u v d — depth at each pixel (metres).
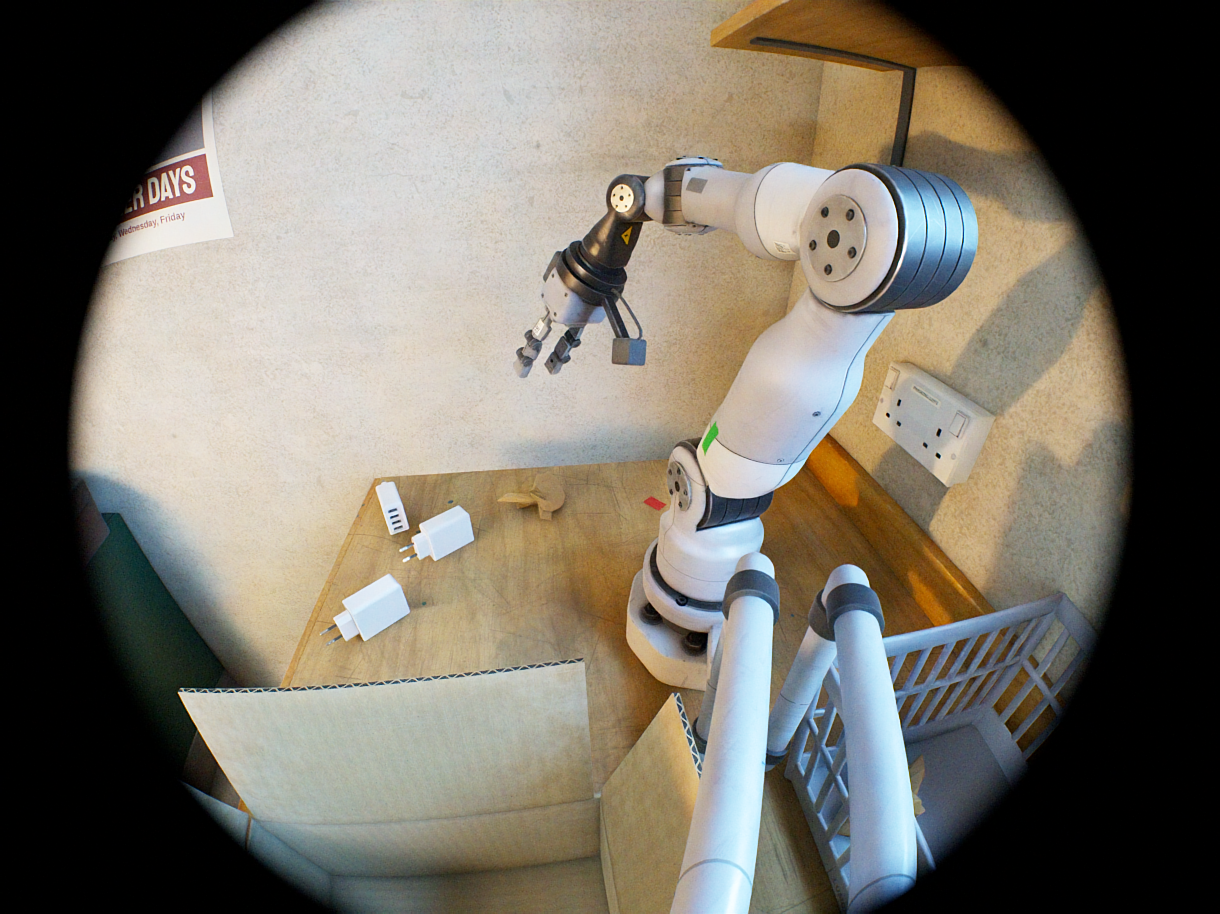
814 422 0.262
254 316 0.741
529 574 0.579
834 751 0.364
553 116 0.646
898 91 0.494
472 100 0.621
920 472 0.543
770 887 0.302
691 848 0.104
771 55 0.624
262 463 0.893
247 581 1.057
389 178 0.662
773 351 0.255
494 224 0.718
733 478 0.321
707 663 0.397
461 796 0.238
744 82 0.643
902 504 0.578
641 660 0.473
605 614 0.528
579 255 0.416
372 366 0.817
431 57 0.583
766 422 0.274
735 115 0.667
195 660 1.102
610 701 0.440
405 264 0.733
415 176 0.666
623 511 0.683
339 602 0.536
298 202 0.660
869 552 0.607
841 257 0.192
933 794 0.343
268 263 0.700
